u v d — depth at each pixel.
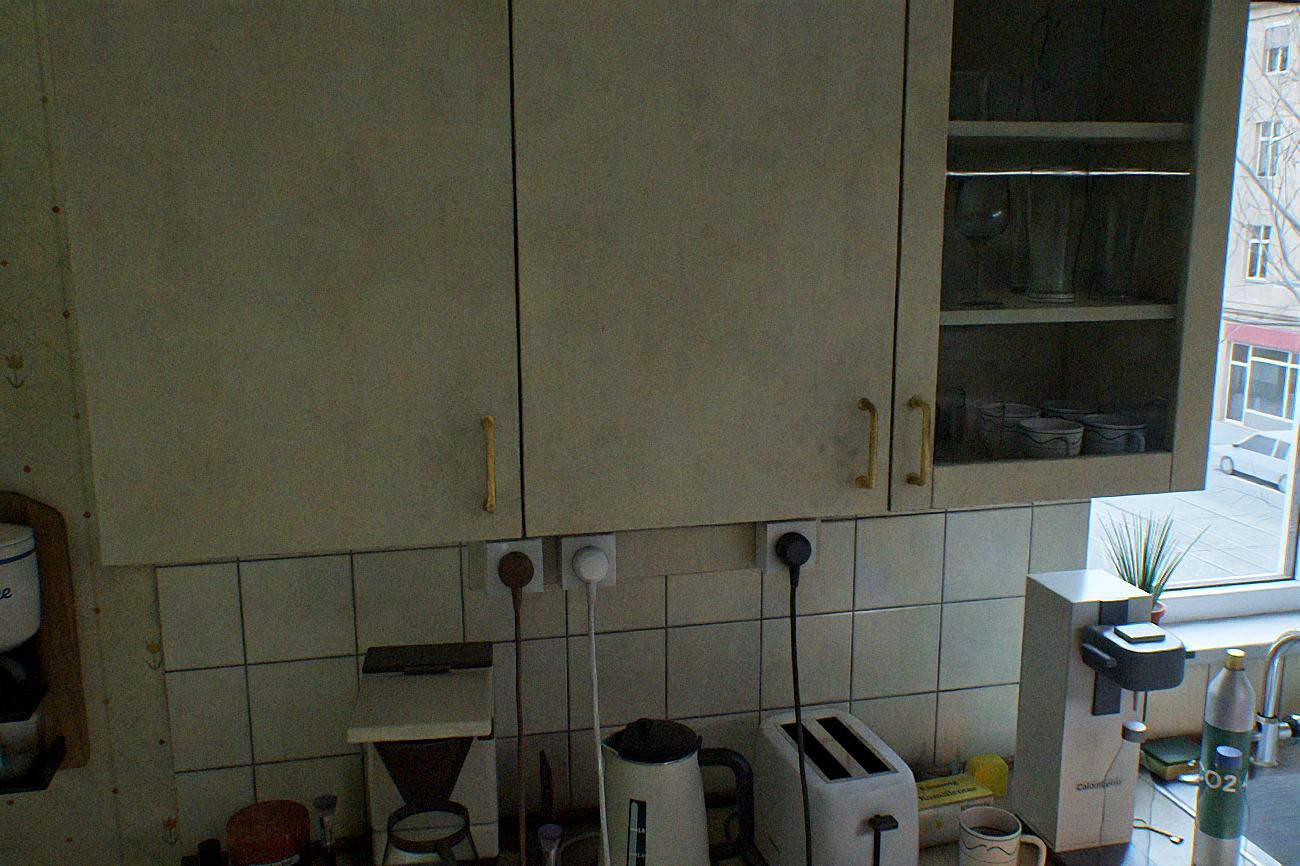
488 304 1.271
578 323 1.297
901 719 1.867
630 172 1.278
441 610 1.660
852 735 1.638
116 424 1.208
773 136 1.307
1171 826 1.749
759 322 1.345
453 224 1.246
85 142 1.151
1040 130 1.412
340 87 1.194
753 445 1.372
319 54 1.184
